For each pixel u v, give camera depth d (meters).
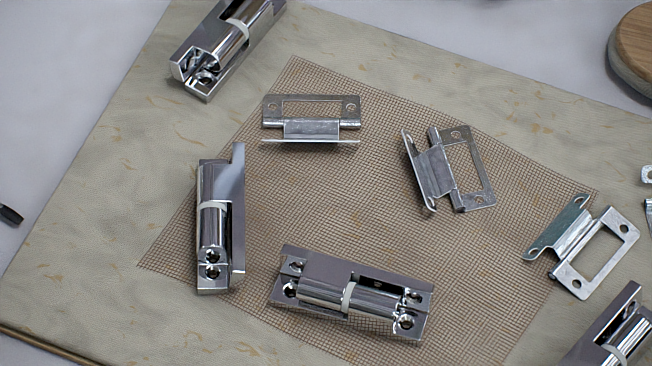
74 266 1.093
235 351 1.059
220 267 1.082
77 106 1.181
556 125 1.153
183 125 1.154
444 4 1.230
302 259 1.063
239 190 1.091
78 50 1.208
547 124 1.154
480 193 1.121
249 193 1.123
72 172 1.133
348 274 1.055
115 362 1.055
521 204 1.118
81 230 1.108
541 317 1.071
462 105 1.163
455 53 1.190
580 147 1.143
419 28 1.218
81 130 1.169
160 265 1.093
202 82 1.165
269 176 1.131
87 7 1.230
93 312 1.074
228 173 1.097
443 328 1.067
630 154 1.140
